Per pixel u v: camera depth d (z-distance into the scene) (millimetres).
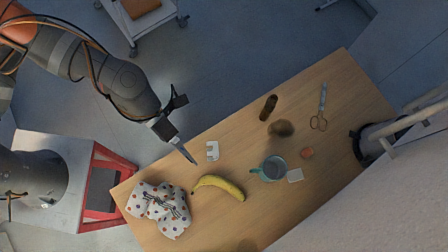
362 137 935
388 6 1522
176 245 855
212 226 878
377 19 1653
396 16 1510
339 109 1020
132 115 743
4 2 581
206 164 940
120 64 709
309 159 957
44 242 1635
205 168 935
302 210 903
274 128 986
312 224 325
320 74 1062
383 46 1731
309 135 984
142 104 769
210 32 2160
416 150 298
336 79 1058
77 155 1041
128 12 1910
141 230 864
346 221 257
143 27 1923
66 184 992
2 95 651
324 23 2240
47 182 901
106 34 2127
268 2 2280
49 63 678
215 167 938
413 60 1566
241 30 2177
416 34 1451
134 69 726
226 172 934
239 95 2005
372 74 1968
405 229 166
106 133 1882
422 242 139
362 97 1040
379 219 209
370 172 360
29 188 815
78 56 685
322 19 2252
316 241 262
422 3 1313
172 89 827
